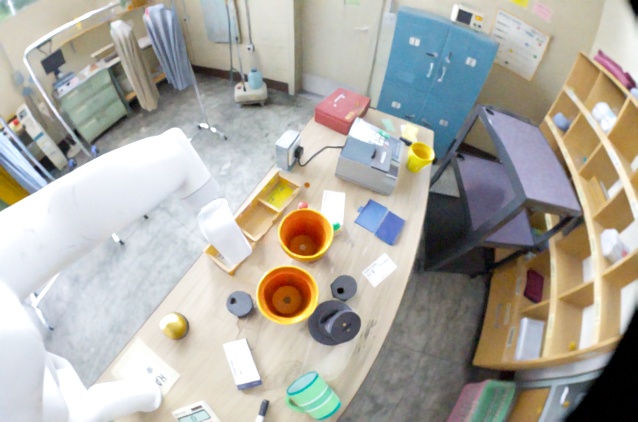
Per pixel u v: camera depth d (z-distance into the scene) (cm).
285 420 30.6
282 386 37.7
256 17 231.9
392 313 47.3
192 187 33.5
